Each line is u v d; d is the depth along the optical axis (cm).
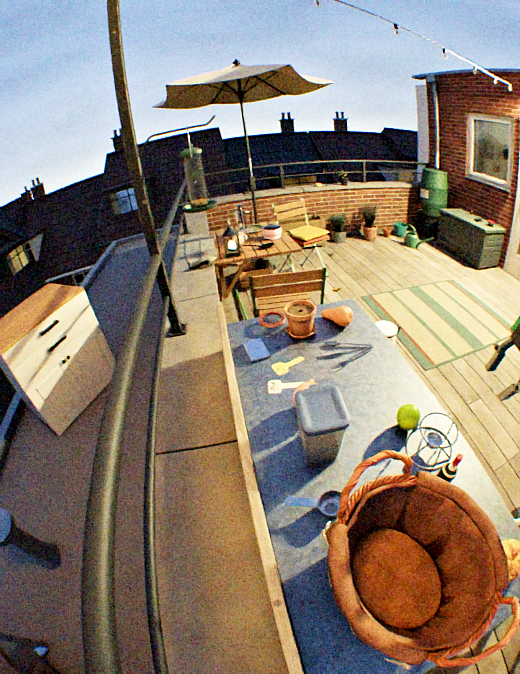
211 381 98.0
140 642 68.9
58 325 168.0
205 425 83.1
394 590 32.2
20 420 185.2
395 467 54.5
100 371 207.2
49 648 50.9
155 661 21.3
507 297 247.0
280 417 70.8
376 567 36.9
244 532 56.0
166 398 93.4
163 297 113.4
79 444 167.6
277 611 28.8
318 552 42.8
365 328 95.2
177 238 176.8
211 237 226.3
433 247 367.7
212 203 102.2
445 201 358.0
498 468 115.4
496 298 248.4
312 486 54.7
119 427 41.8
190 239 230.3
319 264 347.0
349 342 90.5
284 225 364.5
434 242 383.5
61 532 113.7
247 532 56.0
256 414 72.4
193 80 185.6
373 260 343.8
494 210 287.3
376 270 320.9
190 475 69.7
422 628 23.4
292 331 95.3
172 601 42.0
